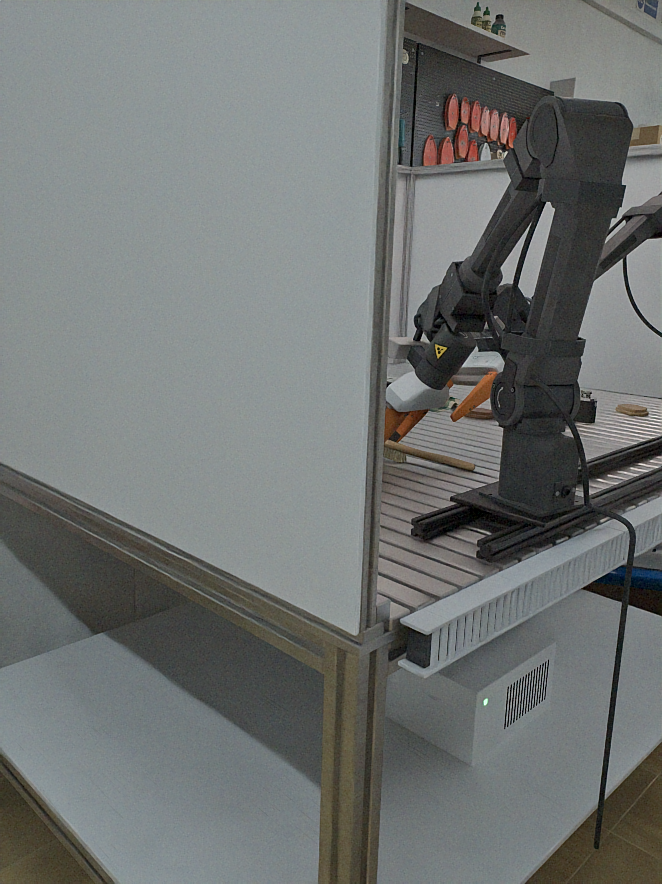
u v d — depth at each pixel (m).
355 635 0.625
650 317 1.805
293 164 0.582
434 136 3.283
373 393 0.571
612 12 4.151
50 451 0.968
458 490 1.018
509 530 0.808
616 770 1.299
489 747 1.325
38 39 0.832
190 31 0.647
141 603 2.013
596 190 0.743
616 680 0.869
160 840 1.113
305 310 0.596
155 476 0.795
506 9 3.533
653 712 1.473
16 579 1.747
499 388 0.868
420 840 1.127
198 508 0.746
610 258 1.234
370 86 0.519
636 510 0.966
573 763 1.313
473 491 0.924
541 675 1.421
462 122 3.405
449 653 0.664
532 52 3.748
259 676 1.550
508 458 0.874
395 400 1.062
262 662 1.604
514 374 0.835
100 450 0.873
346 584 0.609
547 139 0.759
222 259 0.661
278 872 1.061
